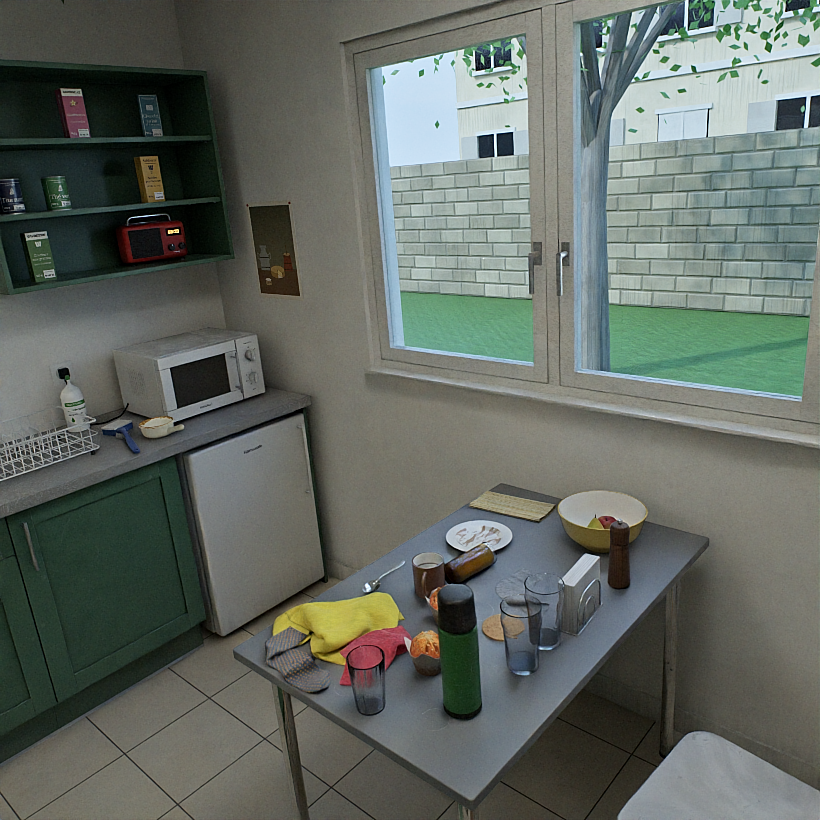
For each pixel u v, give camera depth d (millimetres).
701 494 2011
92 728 2504
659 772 1590
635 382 2069
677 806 1503
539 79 2002
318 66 2510
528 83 2027
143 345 2913
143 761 2340
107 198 2837
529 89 2030
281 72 2640
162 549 2633
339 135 2537
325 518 3265
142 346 2895
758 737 2109
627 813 1497
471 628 1336
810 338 1730
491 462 2498
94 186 2792
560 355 2212
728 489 1954
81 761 2361
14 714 2309
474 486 2585
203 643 2906
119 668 2567
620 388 2107
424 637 1511
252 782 2222
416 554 2012
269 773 2251
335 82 2479
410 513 2862
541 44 1969
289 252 2893
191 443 2602
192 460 2650
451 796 1245
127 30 2815
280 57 2622
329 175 2626
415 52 2250
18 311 2673
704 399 1948
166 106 2960
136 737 2446
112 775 2293
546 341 2231
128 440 2547
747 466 1901
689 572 2105
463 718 1387
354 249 2649
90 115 2740
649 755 2203
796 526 1860
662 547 1945
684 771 1587
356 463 3001
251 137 2856
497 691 1460
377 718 1413
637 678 2343
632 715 2366
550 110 2006
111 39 2775
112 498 2456
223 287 3282
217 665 2783
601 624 1644
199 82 2788
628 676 2365
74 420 2748
